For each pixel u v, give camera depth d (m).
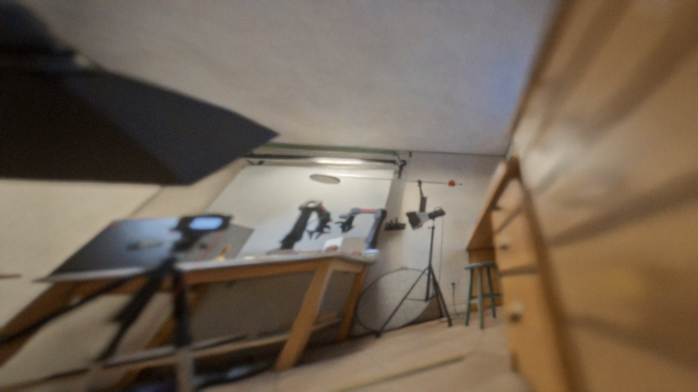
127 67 1.490
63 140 0.500
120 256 1.019
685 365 0.163
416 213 1.898
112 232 1.065
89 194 1.429
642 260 0.200
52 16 1.204
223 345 1.003
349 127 2.316
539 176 0.441
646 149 0.198
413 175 2.610
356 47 1.580
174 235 1.127
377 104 2.086
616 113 0.252
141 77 1.562
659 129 0.186
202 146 0.675
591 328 0.283
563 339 0.354
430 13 1.448
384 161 2.373
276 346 1.382
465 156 3.100
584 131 0.293
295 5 1.309
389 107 2.141
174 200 1.755
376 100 2.041
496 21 1.551
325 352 1.171
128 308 0.623
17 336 0.492
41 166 0.502
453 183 2.162
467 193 2.662
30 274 1.234
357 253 1.638
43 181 0.509
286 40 1.475
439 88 2.016
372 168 2.369
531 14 1.541
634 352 0.207
